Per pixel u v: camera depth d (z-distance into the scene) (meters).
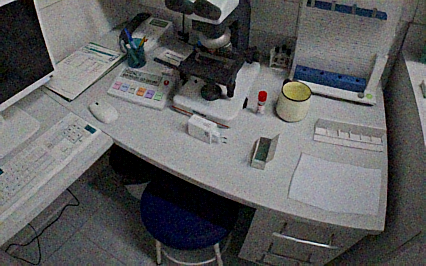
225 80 0.619
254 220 0.545
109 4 1.179
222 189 0.496
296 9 0.896
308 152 0.573
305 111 0.657
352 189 0.449
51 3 0.897
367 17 0.689
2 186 0.414
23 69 0.632
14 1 0.589
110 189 1.112
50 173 0.487
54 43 0.931
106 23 1.180
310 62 0.826
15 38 0.603
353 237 0.412
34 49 0.662
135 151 0.600
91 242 0.813
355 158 0.530
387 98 0.755
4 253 0.539
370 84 0.715
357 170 0.494
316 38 0.789
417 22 0.699
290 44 0.931
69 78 0.835
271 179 0.512
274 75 0.882
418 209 0.286
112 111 0.691
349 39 0.737
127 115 0.713
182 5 0.536
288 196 0.462
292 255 0.558
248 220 0.964
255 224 0.553
